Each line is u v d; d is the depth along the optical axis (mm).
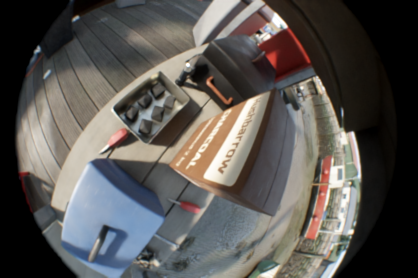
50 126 179
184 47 756
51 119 184
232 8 393
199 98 441
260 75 336
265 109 153
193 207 325
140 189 227
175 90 351
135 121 304
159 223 166
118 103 240
